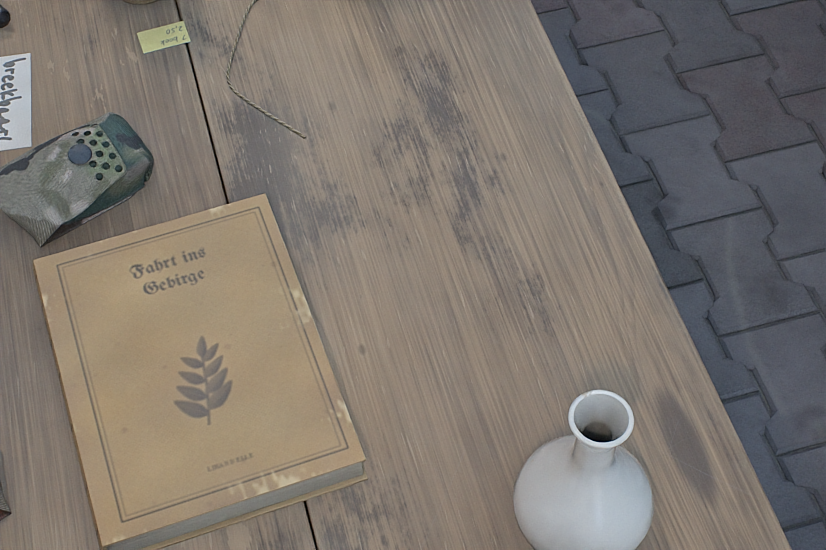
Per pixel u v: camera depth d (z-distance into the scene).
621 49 2.196
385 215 0.854
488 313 0.810
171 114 0.905
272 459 0.725
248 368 0.758
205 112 0.908
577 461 0.651
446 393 0.778
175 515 0.707
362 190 0.866
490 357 0.792
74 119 0.904
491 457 0.754
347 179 0.871
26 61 0.934
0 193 0.833
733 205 2.007
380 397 0.777
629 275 0.825
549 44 0.939
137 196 0.865
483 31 0.947
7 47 0.943
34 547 0.726
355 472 0.740
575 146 0.885
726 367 1.845
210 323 0.776
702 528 0.728
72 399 0.748
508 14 0.956
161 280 0.794
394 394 0.778
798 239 1.971
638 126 2.101
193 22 0.955
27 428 0.768
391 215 0.854
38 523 0.734
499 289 0.820
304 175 0.873
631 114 2.115
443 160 0.879
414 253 0.836
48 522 0.734
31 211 0.826
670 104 2.126
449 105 0.907
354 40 0.943
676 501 0.737
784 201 2.011
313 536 0.755
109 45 0.943
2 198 0.830
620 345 0.796
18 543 0.728
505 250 0.837
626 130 2.098
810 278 1.930
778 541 0.723
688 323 1.887
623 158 2.062
